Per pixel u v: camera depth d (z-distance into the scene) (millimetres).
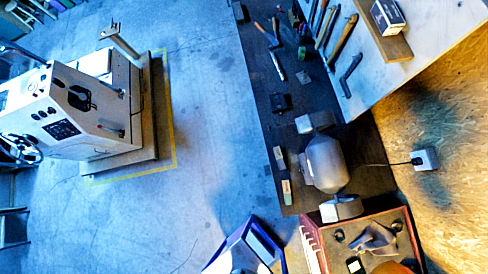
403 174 819
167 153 1975
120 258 1783
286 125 1000
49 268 1831
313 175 751
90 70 1570
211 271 1003
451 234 592
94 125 1293
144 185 1926
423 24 378
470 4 270
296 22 1089
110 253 1804
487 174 442
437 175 626
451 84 502
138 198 1902
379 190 878
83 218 1920
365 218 795
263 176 1818
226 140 1936
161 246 1770
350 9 635
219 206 1799
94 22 2597
